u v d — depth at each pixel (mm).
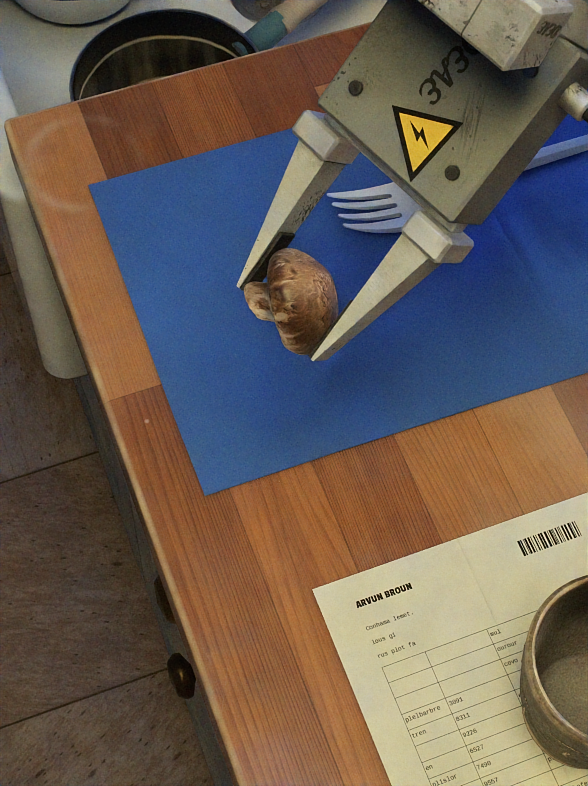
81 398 1638
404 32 552
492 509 760
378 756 694
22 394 1784
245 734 697
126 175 856
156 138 872
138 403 783
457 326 813
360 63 563
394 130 557
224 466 765
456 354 804
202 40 1183
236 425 777
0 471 1732
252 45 1144
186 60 1209
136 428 776
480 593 736
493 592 736
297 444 773
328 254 833
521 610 732
